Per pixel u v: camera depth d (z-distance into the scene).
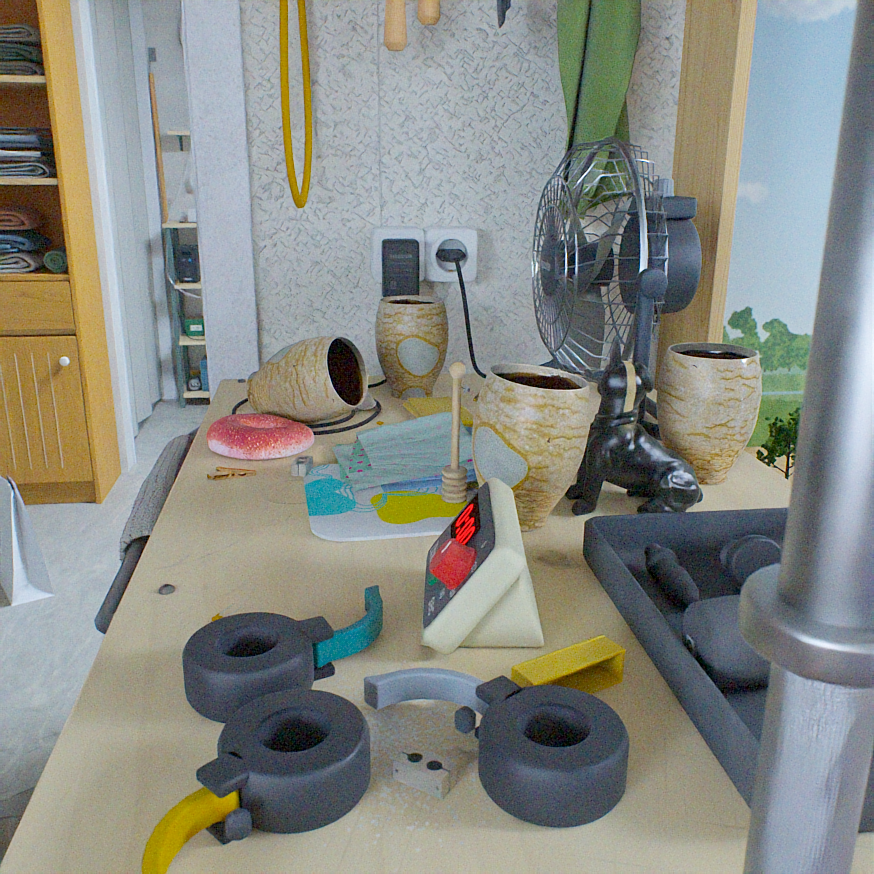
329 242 1.070
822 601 0.217
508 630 0.481
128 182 3.807
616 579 0.519
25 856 0.338
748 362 0.695
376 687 0.414
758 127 1.090
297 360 0.842
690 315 1.055
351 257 1.079
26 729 1.864
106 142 3.445
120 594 0.655
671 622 0.502
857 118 0.190
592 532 0.567
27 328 2.879
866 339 0.197
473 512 0.528
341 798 0.353
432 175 1.062
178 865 0.334
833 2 1.057
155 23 3.986
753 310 1.162
